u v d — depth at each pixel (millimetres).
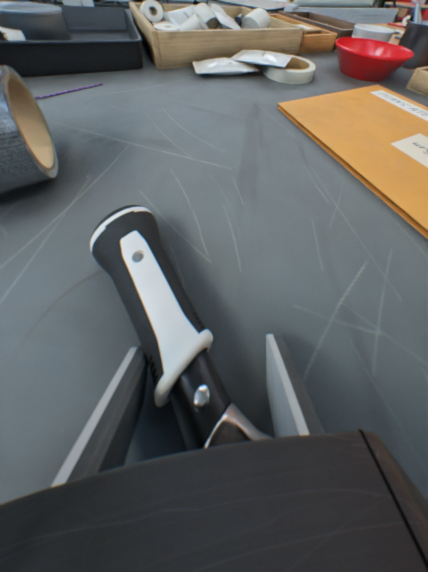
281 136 286
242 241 171
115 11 599
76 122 273
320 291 150
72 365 118
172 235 170
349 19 2459
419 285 160
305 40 576
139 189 202
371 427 112
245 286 148
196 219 183
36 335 125
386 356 130
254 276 153
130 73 401
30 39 346
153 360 102
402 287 157
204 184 212
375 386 121
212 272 153
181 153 244
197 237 171
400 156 262
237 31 462
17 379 115
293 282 152
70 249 158
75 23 576
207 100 346
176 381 98
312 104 350
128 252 129
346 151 260
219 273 153
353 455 59
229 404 97
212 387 97
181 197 198
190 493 53
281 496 53
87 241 163
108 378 115
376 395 119
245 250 166
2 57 329
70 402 110
